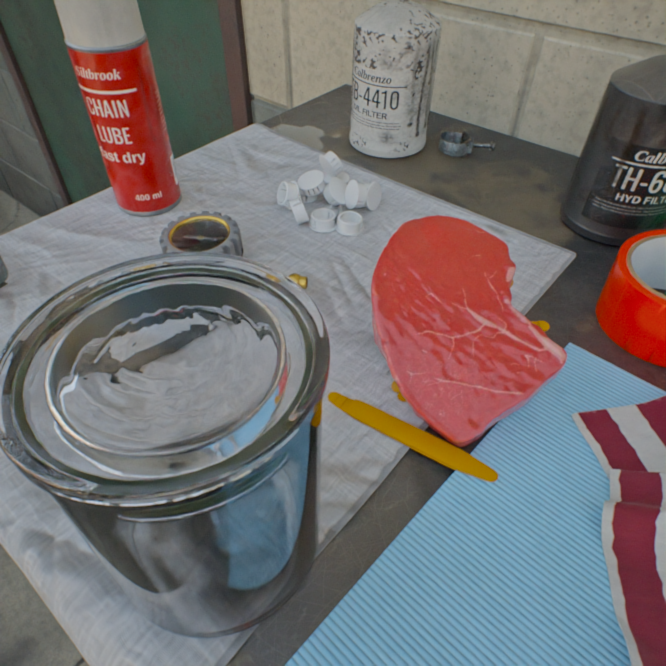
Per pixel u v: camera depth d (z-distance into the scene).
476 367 0.353
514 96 0.674
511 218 0.560
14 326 0.439
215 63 0.994
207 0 0.923
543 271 0.495
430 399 0.351
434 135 0.697
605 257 0.513
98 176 1.585
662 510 0.302
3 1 1.383
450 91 0.725
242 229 0.541
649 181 0.473
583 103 0.628
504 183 0.611
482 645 0.273
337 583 0.299
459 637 0.275
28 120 1.694
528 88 0.662
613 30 0.572
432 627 0.278
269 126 0.713
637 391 0.390
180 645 0.274
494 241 0.398
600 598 0.290
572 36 0.603
